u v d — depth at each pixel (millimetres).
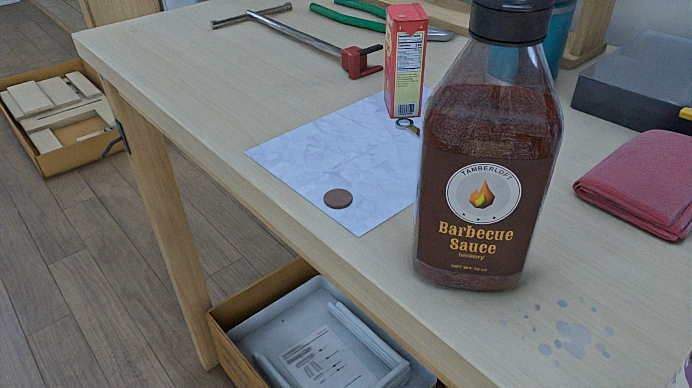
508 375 290
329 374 1143
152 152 906
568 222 395
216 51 695
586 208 408
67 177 2023
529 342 308
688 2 608
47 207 1870
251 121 535
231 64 658
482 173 277
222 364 1257
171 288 1537
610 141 489
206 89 599
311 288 1325
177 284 1095
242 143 500
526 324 318
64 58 3024
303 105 562
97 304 1493
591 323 318
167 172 946
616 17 678
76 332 1413
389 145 490
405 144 490
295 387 1120
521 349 304
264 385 1010
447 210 299
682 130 469
